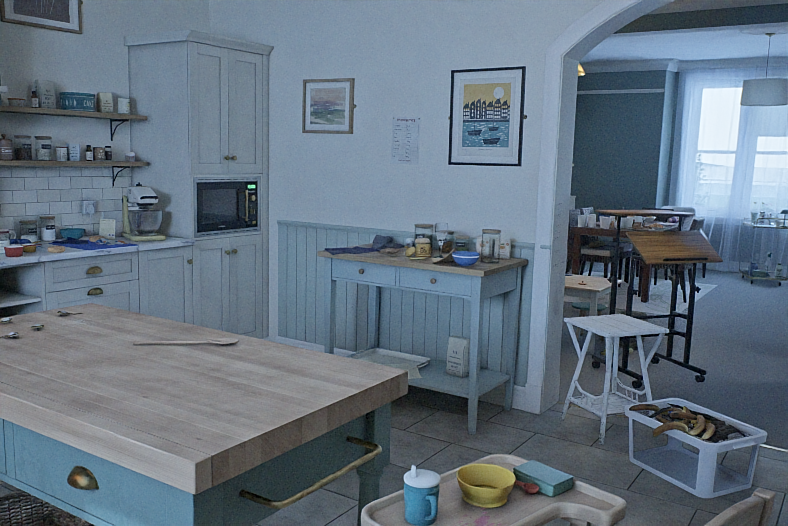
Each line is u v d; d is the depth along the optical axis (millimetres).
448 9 4361
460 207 4464
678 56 9798
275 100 5181
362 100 4773
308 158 5074
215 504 1463
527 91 4146
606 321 4057
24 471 1759
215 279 4966
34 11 4325
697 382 5006
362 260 4172
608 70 10581
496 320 4406
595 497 1595
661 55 9748
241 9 5262
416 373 4259
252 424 1554
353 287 4974
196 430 1512
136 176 4983
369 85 4730
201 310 4889
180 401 1684
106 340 2200
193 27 5328
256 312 5326
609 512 1499
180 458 1377
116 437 1480
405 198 4674
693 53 9495
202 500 1431
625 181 10640
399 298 4776
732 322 6939
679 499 3259
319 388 1804
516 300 4228
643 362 3969
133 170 4993
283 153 5194
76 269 4081
